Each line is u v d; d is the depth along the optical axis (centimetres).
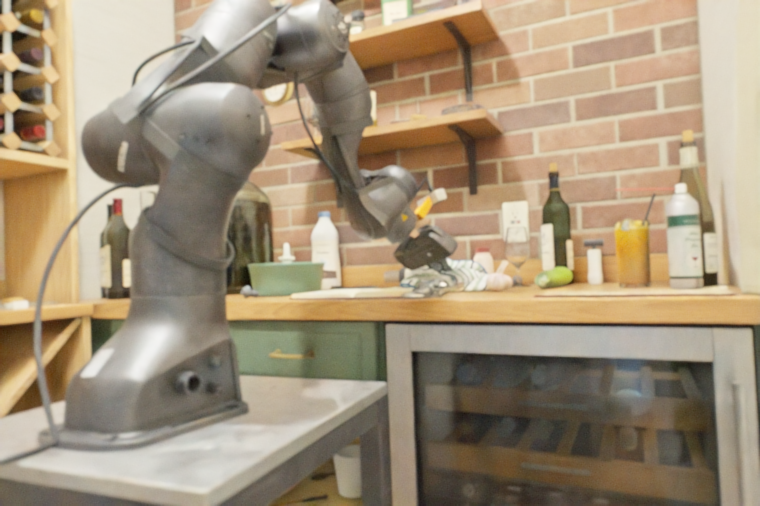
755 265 57.8
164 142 59.0
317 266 138.2
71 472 45.2
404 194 112.9
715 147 119.2
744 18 45.0
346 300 106.6
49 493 46.3
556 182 139.8
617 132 141.9
